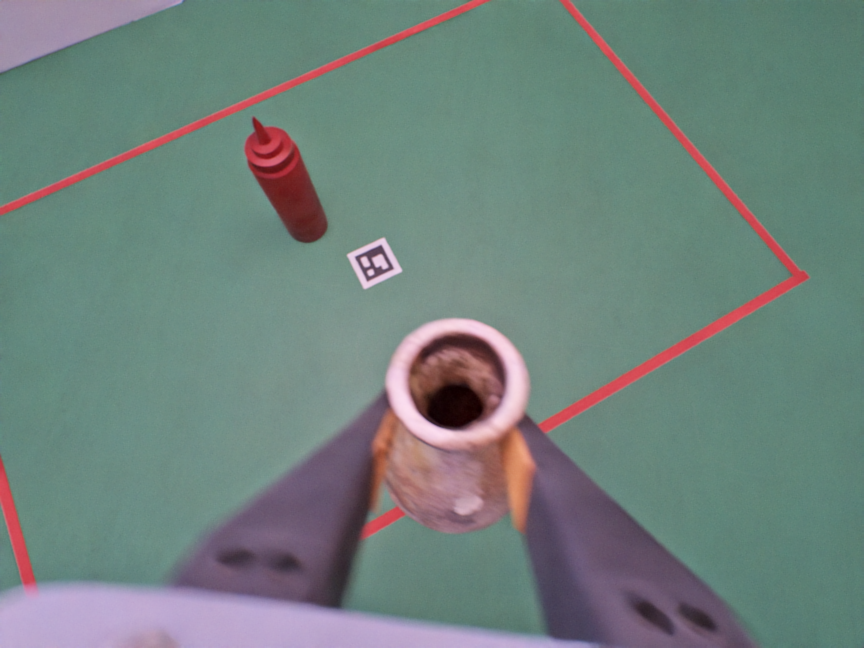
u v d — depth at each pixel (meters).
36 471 0.533
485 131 0.663
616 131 0.661
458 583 0.497
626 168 0.644
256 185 0.640
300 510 0.075
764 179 0.637
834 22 0.716
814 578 0.496
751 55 0.699
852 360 0.564
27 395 0.558
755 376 0.559
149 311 0.588
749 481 0.524
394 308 0.587
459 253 0.608
